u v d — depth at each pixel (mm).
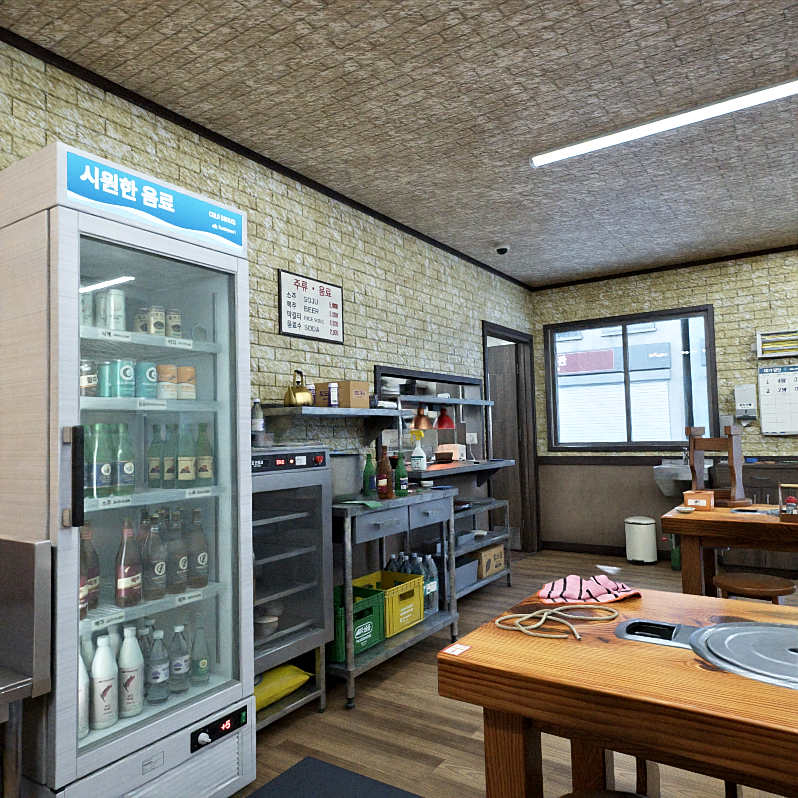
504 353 6099
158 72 2397
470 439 4989
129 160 2517
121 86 2480
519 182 3535
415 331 4282
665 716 1002
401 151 3108
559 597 1612
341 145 3028
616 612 1462
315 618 2599
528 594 4381
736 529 2888
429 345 4428
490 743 1235
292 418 2957
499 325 5406
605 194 3753
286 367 3203
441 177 3436
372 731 2426
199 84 2483
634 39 2273
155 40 2207
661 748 1004
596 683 1076
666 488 5141
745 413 4997
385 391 4030
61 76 2302
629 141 3072
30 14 2065
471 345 4983
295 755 2262
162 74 2410
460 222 4178
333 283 3559
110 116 2456
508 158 3221
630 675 1107
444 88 2554
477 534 4418
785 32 2264
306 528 2667
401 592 3124
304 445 2608
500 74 2466
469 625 3714
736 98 2669
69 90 2323
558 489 5950
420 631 3128
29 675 1507
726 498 3456
